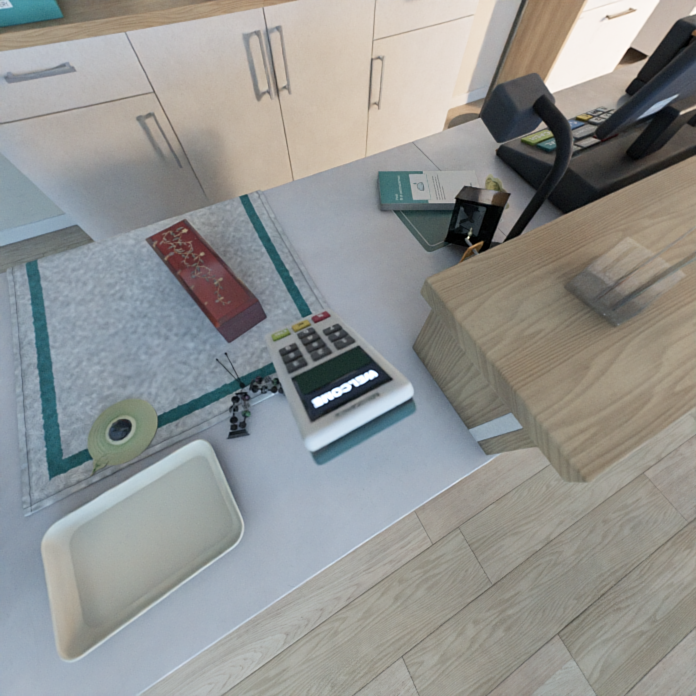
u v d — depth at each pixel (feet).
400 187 2.026
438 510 3.891
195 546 1.174
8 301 1.655
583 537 3.798
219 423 1.389
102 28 3.280
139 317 1.610
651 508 3.953
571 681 3.246
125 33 3.451
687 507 3.968
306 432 0.610
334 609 3.453
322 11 4.045
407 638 3.358
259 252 1.819
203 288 1.475
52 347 1.528
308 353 0.861
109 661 1.046
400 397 0.651
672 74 1.379
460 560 3.669
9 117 3.515
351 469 1.312
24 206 5.371
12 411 1.402
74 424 1.367
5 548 1.180
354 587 3.540
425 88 5.613
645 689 3.238
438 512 3.882
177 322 1.601
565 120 1.180
